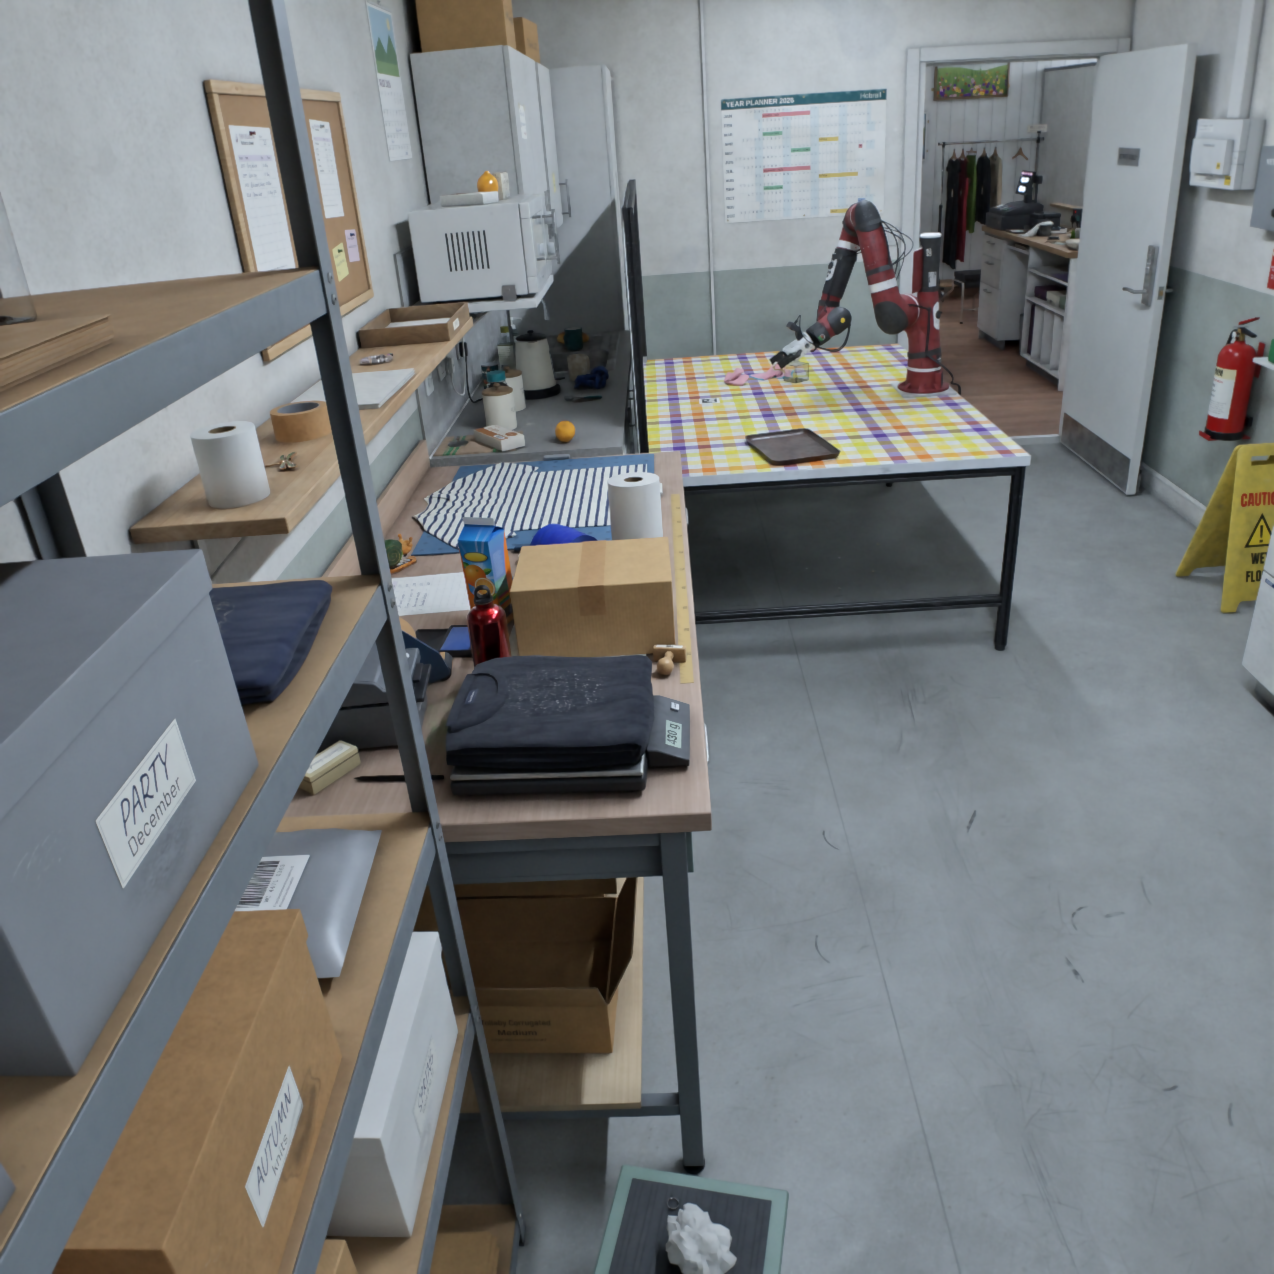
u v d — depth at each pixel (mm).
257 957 865
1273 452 3622
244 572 1759
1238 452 3622
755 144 5043
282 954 868
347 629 1076
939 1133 1930
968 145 9858
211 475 1396
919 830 2761
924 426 3651
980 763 3017
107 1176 678
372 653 1700
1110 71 4704
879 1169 1872
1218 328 4220
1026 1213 1767
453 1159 1959
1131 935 2348
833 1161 1896
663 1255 1493
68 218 1261
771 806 2909
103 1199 662
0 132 1124
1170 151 4209
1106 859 2592
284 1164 840
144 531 1376
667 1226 1486
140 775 658
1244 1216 1716
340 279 2330
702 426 3852
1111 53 4797
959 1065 2067
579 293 4819
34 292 1185
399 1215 1170
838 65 4867
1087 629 3716
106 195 1353
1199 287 4348
